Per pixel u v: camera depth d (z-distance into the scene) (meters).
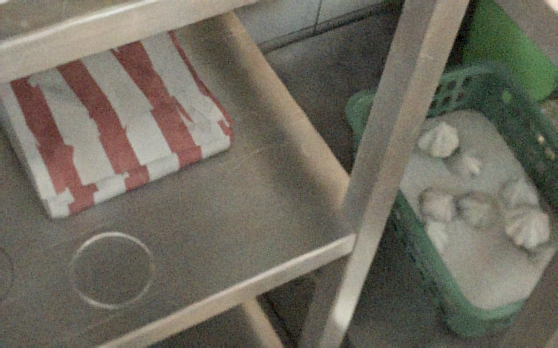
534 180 1.305
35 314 0.757
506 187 1.250
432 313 1.154
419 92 0.715
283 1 1.372
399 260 1.197
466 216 1.214
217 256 0.810
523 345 0.812
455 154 1.268
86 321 0.758
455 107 1.334
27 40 0.475
